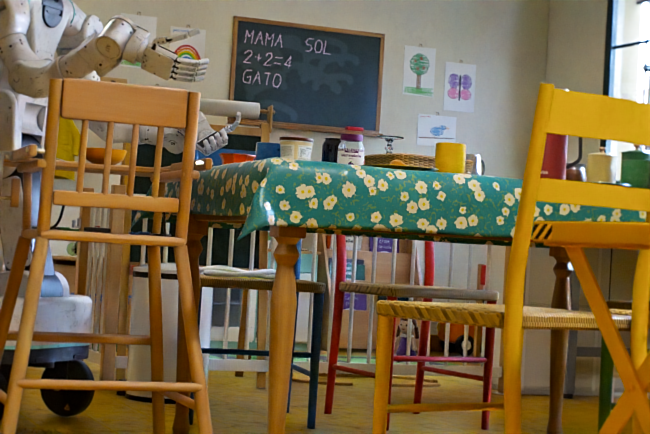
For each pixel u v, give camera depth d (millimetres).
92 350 5637
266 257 5780
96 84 3299
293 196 3263
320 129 8267
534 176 2701
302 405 5130
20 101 4160
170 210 3388
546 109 2688
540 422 5025
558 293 4527
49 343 4110
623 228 2367
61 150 7694
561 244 2545
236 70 8146
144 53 3667
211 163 3388
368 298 8226
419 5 8592
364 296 8202
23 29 3989
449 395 5834
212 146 4194
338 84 8381
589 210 3549
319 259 8225
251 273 4476
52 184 3292
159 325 3723
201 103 5833
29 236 3454
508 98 8817
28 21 4007
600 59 8345
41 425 4174
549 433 4522
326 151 3984
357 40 8428
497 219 3456
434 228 3394
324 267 8145
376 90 8473
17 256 3565
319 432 4386
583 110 2739
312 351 4468
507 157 8812
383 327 3015
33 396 4918
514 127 8832
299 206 3269
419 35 8591
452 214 3410
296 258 3353
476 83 8734
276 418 3335
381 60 8477
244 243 5776
